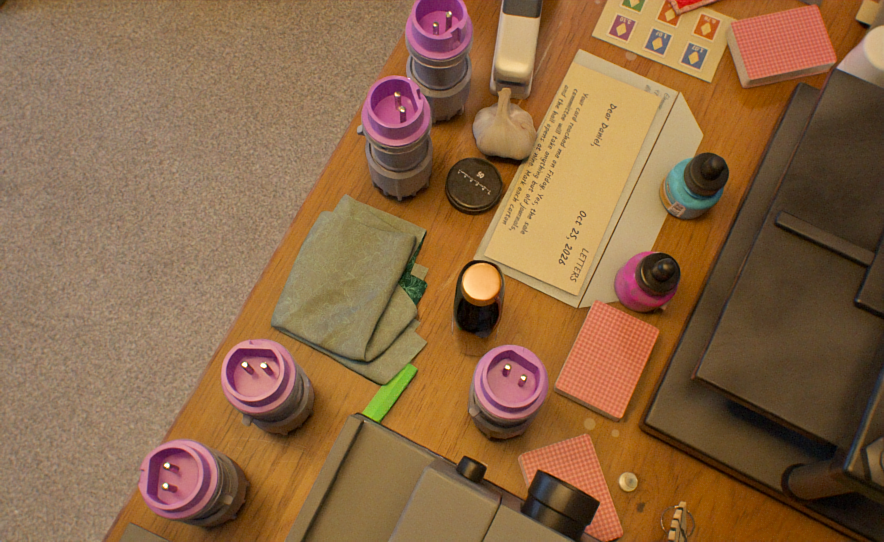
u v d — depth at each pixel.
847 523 0.849
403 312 0.921
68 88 1.867
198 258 1.777
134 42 1.895
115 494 1.661
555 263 0.942
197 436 0.903
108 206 1.803
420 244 0.953
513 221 0.953
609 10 1.026
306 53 1.893
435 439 0.904
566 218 0.955
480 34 1.020
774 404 0.785
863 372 0.793
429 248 0.955
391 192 0.938
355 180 0.974
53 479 1.667
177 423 0.906
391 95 0.852
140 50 1.891
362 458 0.817
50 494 1.661
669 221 0.965
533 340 0.930
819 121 0.853
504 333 0.932
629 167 0.971
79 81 1.871
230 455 0.898
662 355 0.928
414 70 0.924
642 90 0.994
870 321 0.804
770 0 1.034
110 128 1.845
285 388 0.774
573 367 0.902
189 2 1.921
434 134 0.988
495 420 0.833
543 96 1.001
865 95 0.860
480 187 0.955
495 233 0.950
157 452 0.738
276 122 1.852
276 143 1.841
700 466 0.900
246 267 1.773
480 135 0.948
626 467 0.899
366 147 0.907
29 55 1.885
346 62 1.889
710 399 0.876
